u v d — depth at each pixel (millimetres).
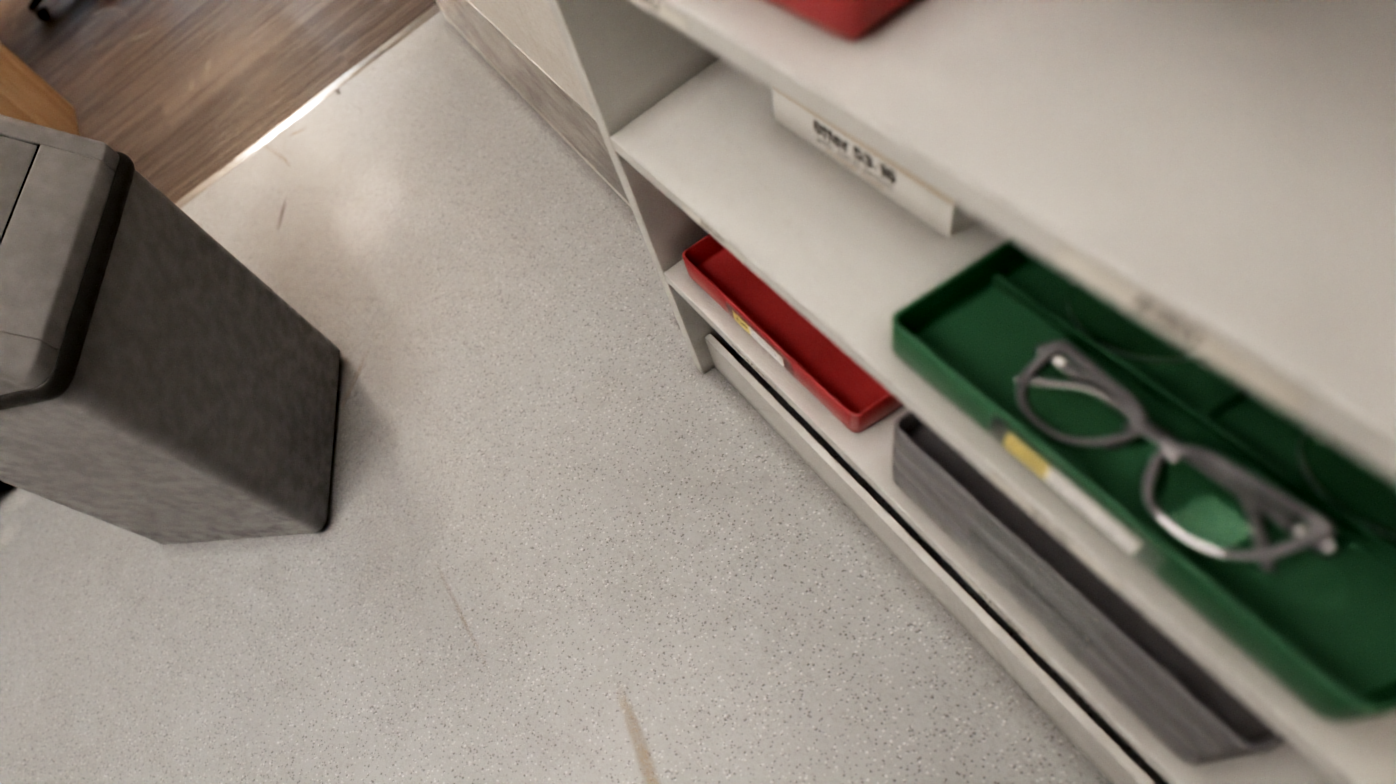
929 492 621
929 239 544
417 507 1229
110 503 1214
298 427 1267
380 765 1052
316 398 1340
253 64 2216
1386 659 347
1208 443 413
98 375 911
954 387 462
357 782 1054
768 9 399
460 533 1171
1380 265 234
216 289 1158
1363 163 249
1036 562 522
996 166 303
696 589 981
